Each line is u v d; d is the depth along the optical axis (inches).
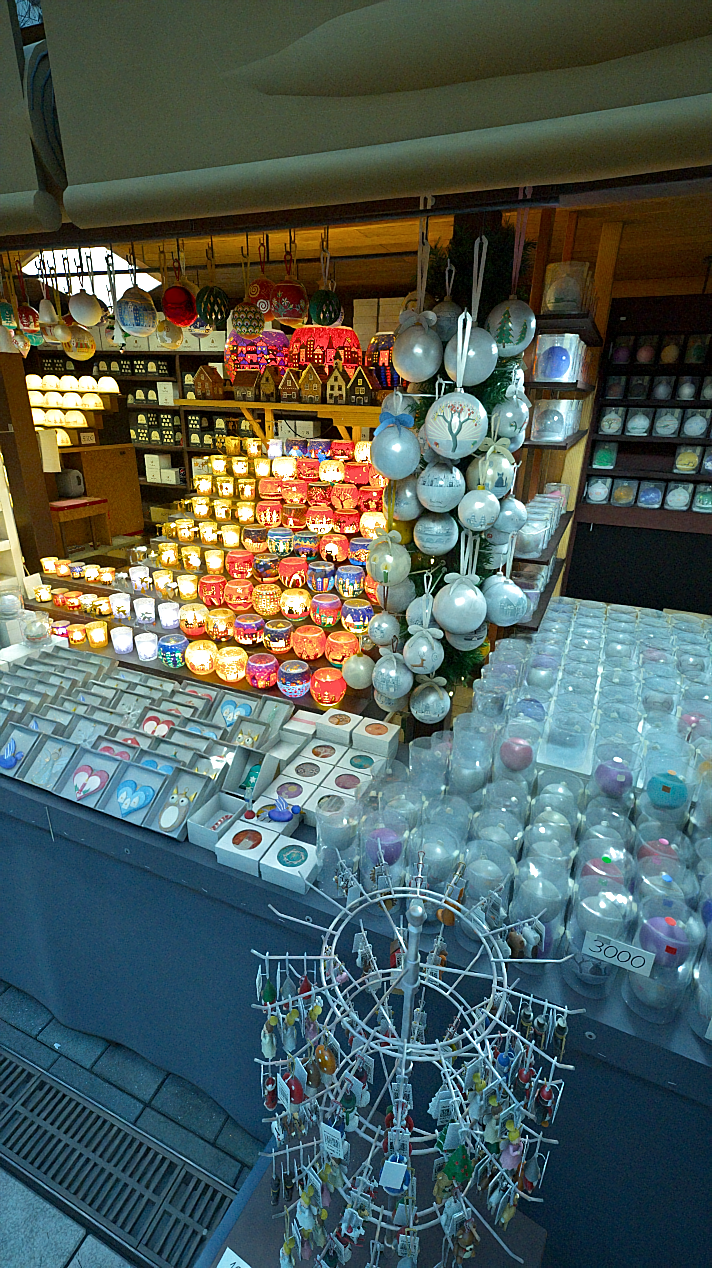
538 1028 24.55
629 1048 35.70
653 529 91.62
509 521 49.65
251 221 51.16
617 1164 40.21
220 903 48.47
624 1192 40.84
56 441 99.06
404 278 119.71
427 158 13.82
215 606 82.32
